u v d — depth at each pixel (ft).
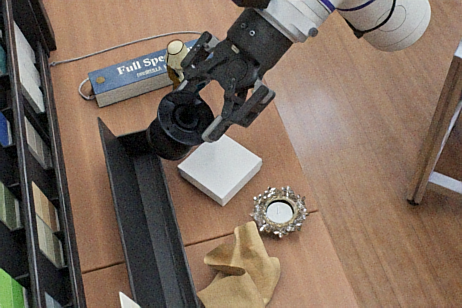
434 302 5.457
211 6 3.909
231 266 2.703
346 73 6.989
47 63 3.651
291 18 2.521
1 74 2.560
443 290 5.514
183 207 3.106
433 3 7.536
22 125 2.473
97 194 3.176
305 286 2.838
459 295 5.480
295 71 7.047
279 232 2.923
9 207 2.200
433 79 6.871
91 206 3.138
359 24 2.826
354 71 6.999
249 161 3.136
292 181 3.156
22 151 2.364
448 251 5.719
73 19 3.911
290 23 2.529
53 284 2.677
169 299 2.822
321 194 6.130
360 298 5.514
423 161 5.447
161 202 3.110
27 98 3.202
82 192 3.188
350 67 7.035
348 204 6.051
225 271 2.797
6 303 1.913
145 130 3.141
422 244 5.772
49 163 3.150
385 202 6.041
